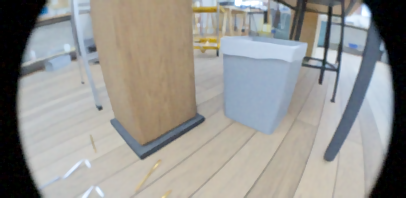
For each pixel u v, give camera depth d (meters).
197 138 0.619
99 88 1.120
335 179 0.403
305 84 1.148
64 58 2.070
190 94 0.627
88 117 0.750
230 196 0.398
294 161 0.493
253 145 0.577
